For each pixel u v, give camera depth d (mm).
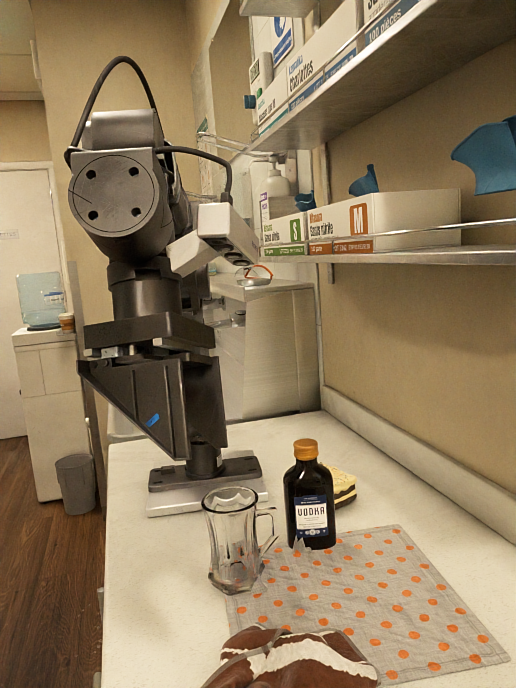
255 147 1056
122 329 383
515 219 405
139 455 1046
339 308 1117
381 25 573
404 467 896
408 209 645
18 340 2710
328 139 1032
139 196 346
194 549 697
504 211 618
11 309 3903
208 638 534
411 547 661
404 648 499
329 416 1191
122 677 493
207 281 659
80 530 2568
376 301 953
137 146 418
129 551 705
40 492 2854
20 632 1882
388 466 905
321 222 799
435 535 686
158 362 379
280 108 896
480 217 659
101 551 2367
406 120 791
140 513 807
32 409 2779
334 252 750
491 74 612
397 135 820
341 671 450
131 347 393
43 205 3855
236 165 1799
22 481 3213
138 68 441
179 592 611
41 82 2517
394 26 528
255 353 1211
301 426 1140
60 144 2333
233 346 1941
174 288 424
